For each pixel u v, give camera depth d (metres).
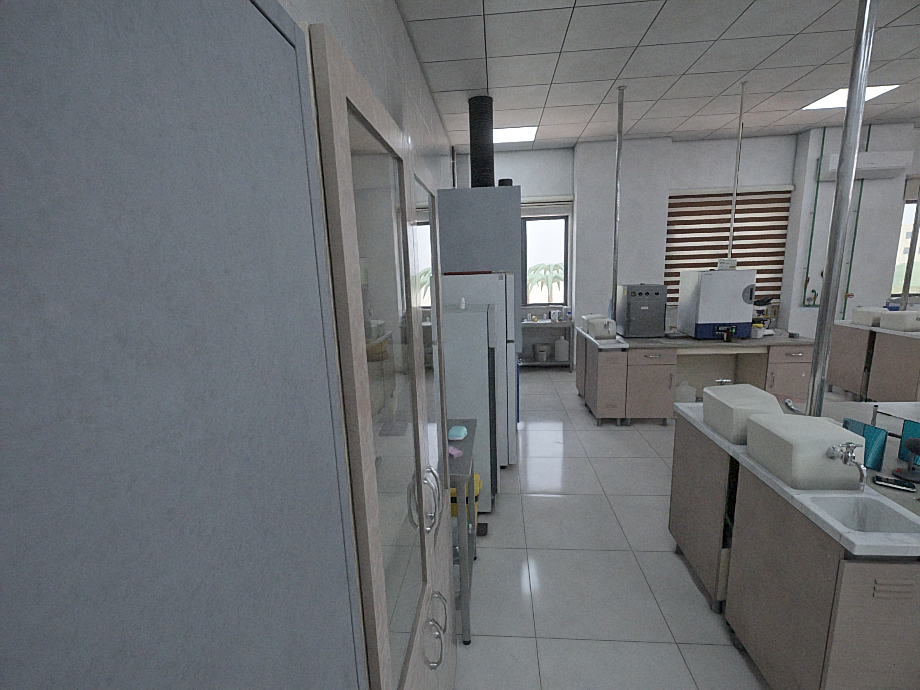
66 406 0.181
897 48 3.508
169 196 0.240
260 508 0.325
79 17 0.190
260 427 0.327
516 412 4.097
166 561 0.233
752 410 1.722
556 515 2.760
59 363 0.178
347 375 0.545
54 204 0.178
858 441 1.355
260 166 0.334
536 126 5.148
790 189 5.955
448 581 1.444
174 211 0.244
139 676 0.215
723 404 1.811
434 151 4.236
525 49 3.314
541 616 1.971
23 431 0.165
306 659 0.397
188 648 0.248
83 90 0.191
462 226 3.801
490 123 4.240
